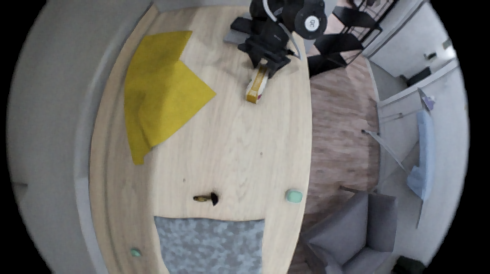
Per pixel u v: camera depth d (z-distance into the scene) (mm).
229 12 436
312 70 1337
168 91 375
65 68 145
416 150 622
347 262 598
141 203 323
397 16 473
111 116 362
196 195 329
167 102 369
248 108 364
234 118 360
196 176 337
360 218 677
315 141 1259
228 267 286
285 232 308
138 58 398
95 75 268
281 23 195
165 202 325
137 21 364
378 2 579
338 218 760
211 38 409
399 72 1218
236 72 383
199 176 337
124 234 300
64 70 144
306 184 329
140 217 315
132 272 265
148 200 325
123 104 375
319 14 131
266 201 325
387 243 418
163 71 379
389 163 1022
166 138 352
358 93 1349
